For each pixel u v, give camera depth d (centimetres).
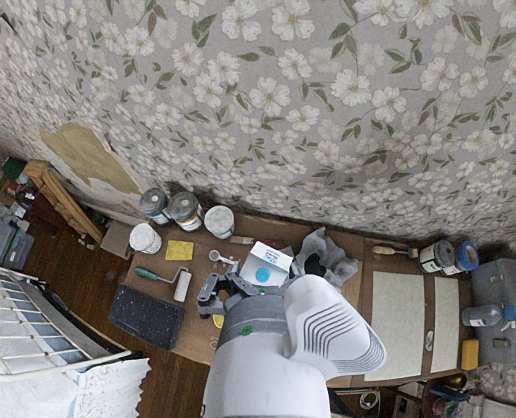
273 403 5.4
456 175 32.4
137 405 79.5
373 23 15.9
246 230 68.2
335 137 36.1
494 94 14.5
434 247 52.2
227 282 21.2
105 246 140.1
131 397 73.2
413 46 16.3
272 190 59.5
